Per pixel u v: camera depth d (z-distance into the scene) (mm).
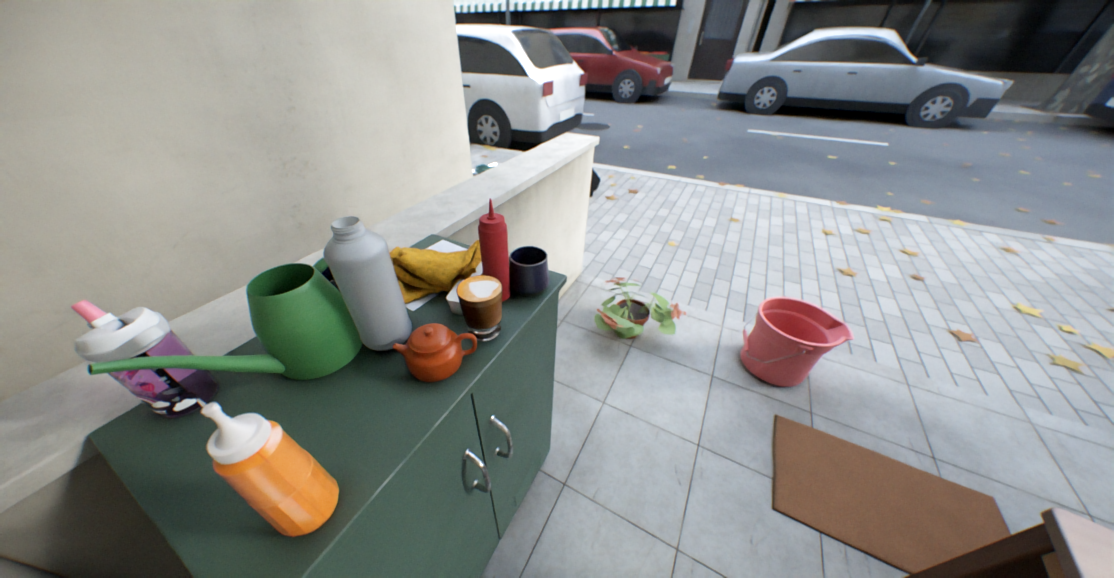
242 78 977
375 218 1504
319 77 1145
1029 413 1453
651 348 1757
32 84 699
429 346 503
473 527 779
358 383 528
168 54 844
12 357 782
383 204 1517
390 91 1381
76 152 771
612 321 1603
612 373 1629
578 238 2030
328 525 376
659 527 1124
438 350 505
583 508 1169
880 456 1302
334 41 1151
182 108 893
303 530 354
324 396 510
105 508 518
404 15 1333
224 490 405
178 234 962
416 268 681
